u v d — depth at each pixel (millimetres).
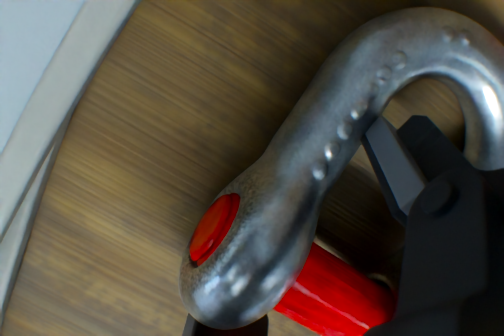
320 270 96
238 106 109
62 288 130
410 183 63
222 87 108
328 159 88
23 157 91
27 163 92
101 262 127
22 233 112
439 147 69
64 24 82
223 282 83
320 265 96
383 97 87
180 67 106
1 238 104
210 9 100
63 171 116
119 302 132
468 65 87
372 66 85
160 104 109
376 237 123
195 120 111
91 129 112
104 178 117
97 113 110
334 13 100
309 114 89
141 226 122
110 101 109
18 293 132
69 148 114
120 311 134
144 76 107
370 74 85
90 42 83
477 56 86
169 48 104
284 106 109
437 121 110
